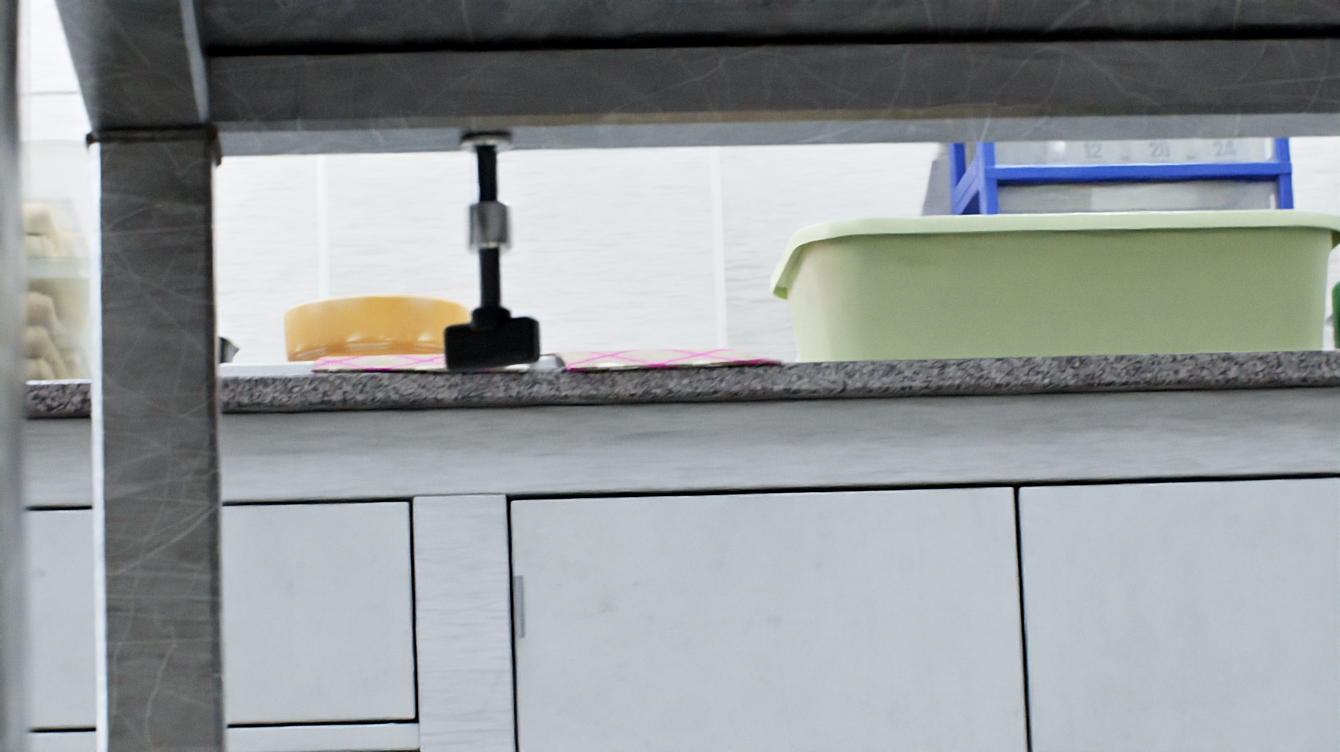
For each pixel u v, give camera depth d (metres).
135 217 1.265
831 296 2.606
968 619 2.545
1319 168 3.559
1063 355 2.602
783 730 2.524
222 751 1.239
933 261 2.598
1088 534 2.561
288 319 2.960
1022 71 1.295
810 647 2.535
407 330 2.920
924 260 2.598
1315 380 2.570
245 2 1.224
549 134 1.294
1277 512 2.573
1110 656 2.548
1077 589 2.554
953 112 1.292
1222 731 2.544
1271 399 2.584
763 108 1.286
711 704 2.523
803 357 2.740
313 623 2.514
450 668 2.513
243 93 1.275
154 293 1.261
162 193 1.267
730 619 2.534
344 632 2.514
